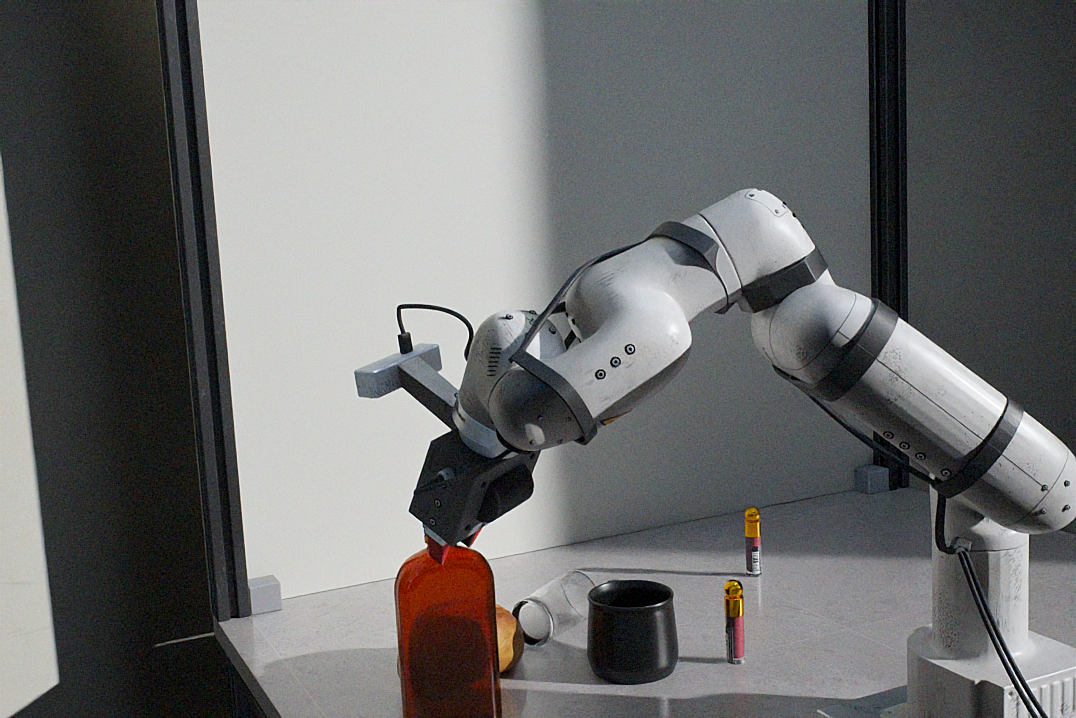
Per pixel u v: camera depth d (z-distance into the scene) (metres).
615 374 0.963
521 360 0.973
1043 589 1.477
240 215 1.510
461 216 1.633
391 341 1.610
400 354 1.125
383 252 1.592
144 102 1.555
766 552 1.673
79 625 1.591
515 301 1.679
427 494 1.072
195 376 1.471
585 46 1.683
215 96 1.482
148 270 1.579
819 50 1.847
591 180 1.708
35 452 1.546
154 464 1.608
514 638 1.296
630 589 1.337
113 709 1.621
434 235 1.619
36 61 1.498
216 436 1.495
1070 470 0.954
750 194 1.015
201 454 1.492
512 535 1.716
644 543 1.742
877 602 1.463
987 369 2.200
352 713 1.233
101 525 1.589
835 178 1.885
